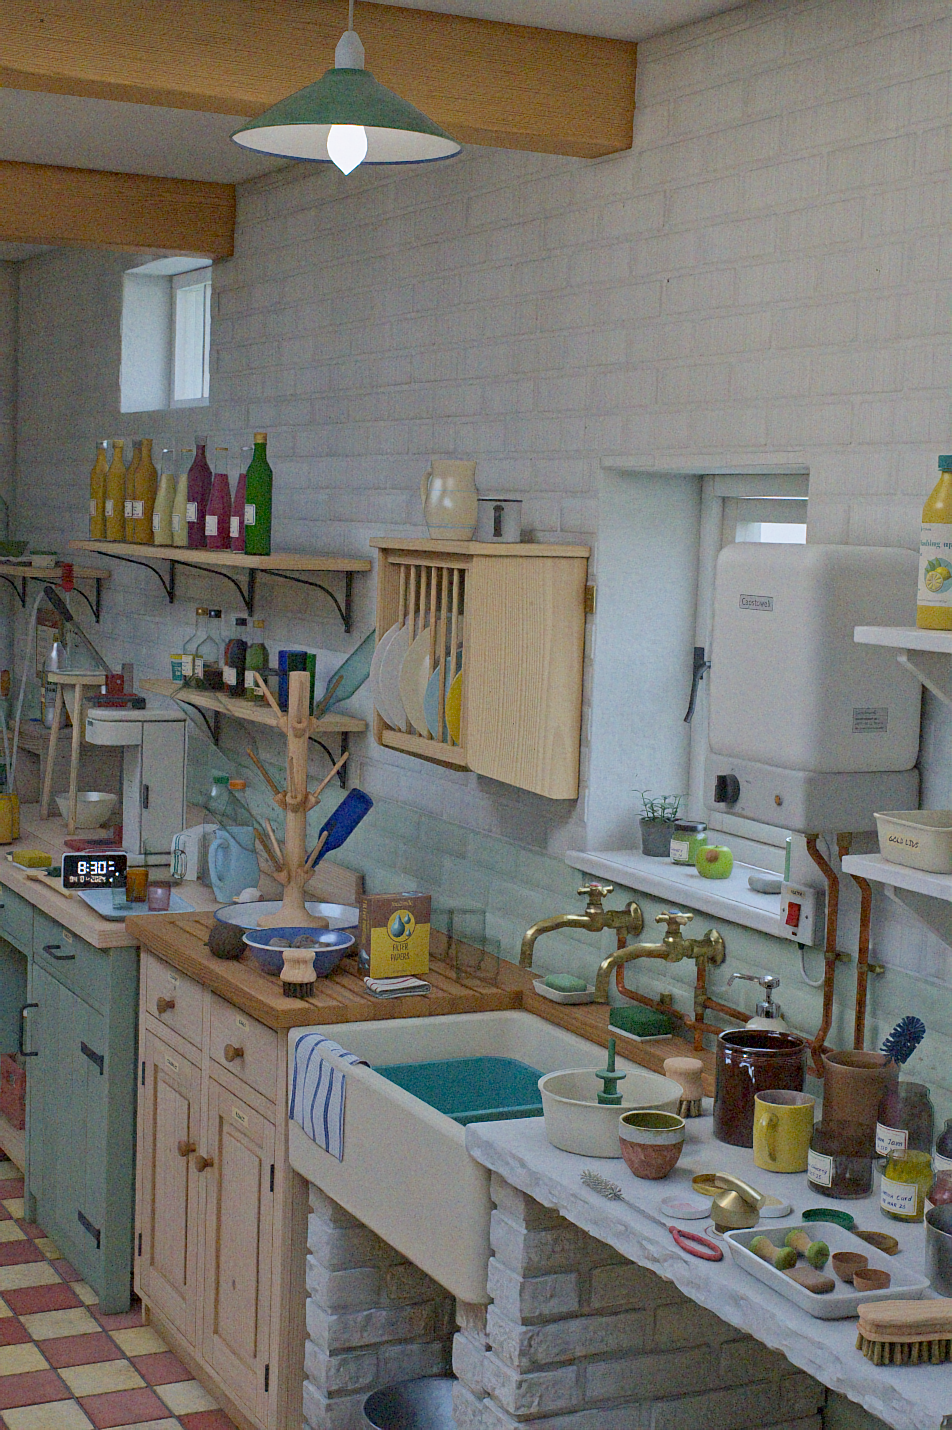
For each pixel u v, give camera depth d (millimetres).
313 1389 3751
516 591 3820
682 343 3588
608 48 3684
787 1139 2863
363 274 4782
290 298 5178
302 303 5116
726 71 3457
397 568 4152
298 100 2668
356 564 4734
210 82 3376
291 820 4378
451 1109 3808
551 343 3999
